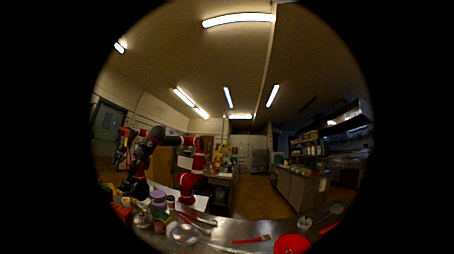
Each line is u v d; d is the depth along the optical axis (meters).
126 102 1.243
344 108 0.991
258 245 0.129
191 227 0.220
